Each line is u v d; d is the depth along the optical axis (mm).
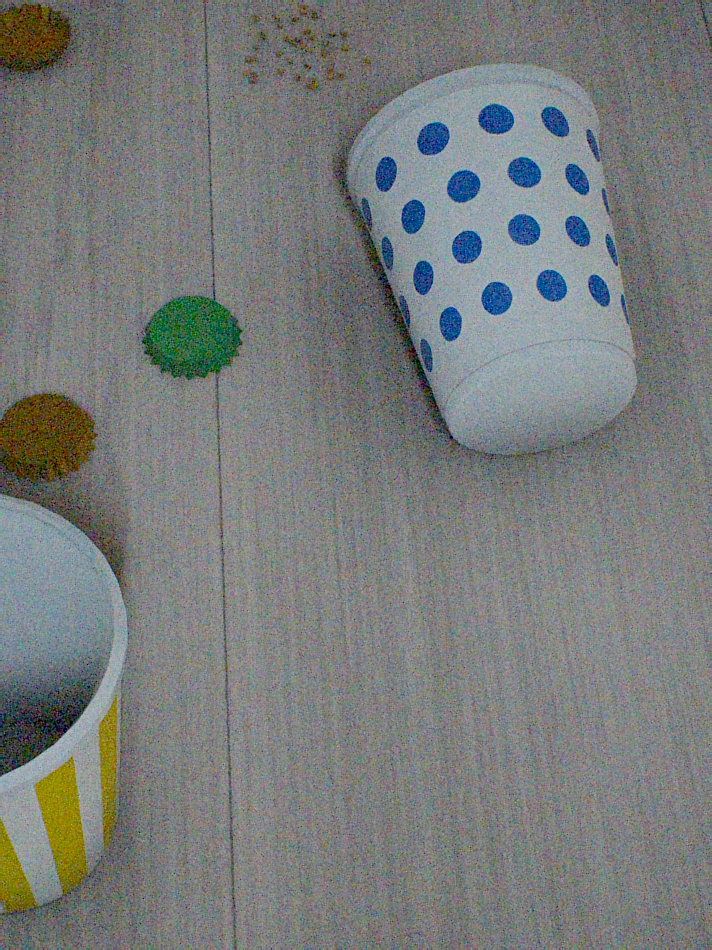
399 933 462
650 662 504
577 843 475
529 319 499
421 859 473
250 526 530
